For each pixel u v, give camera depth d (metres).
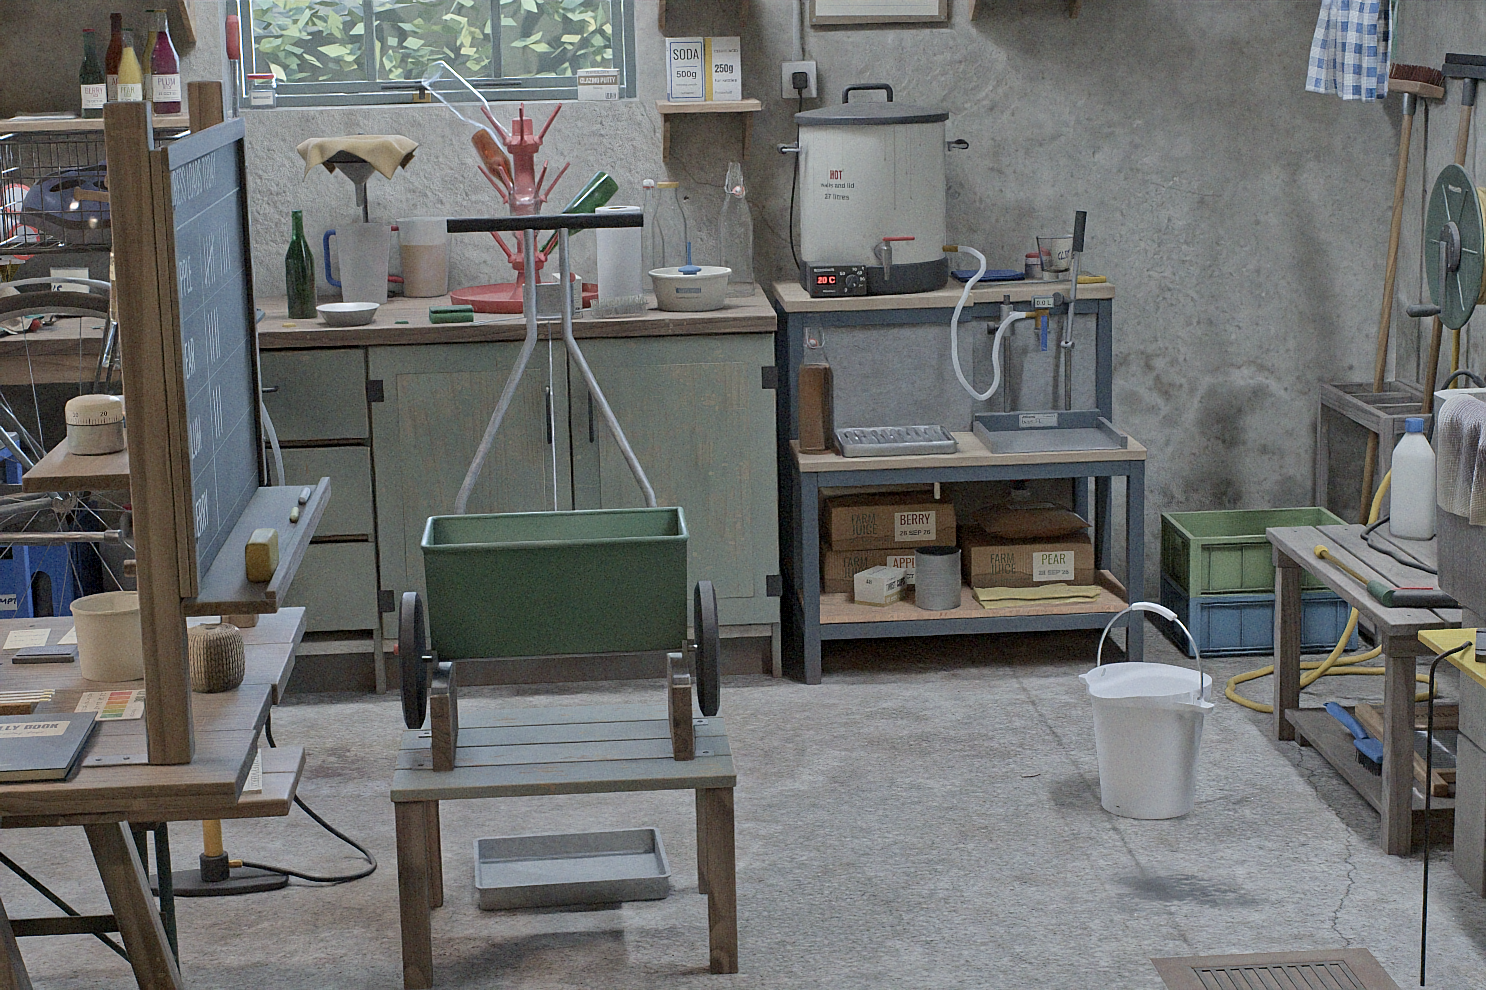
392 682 5.877
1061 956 4.182
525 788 4.051
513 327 5.652
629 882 4.472
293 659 3.263
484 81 6.349
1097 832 4.782
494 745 4.262
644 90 6.229
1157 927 4.299
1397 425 5.882
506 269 6.290
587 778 4.068
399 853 4.063
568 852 4.717
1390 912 4.340
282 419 5.680
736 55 6.083
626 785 4.062
